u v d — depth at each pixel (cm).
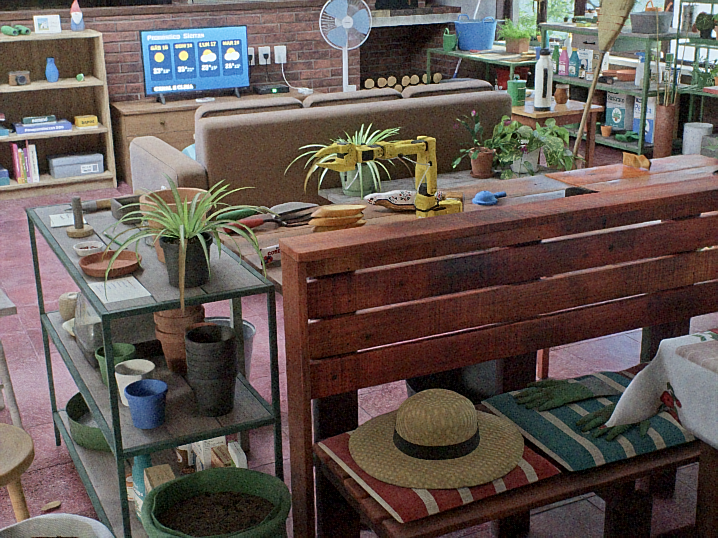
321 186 459.1
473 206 300.7
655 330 270.9
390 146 241.7
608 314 256.2
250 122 436.4
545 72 511.7
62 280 473.9
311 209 300.5
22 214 590.0
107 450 288.9
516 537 265.9
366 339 227.0
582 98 792.7
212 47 664.7
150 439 226.4
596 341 392.2
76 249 247.7
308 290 217.0
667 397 198.1
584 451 211.6
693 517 273.8
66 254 250.5
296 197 455.0
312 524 230.5
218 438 261.1
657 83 676.7
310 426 222.6
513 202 304.3
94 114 662.9
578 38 738.9
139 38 665.2
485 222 227.7
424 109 472.4
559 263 244.7
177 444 225.9
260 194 446.9
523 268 240.4
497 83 901.1
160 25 668.8
